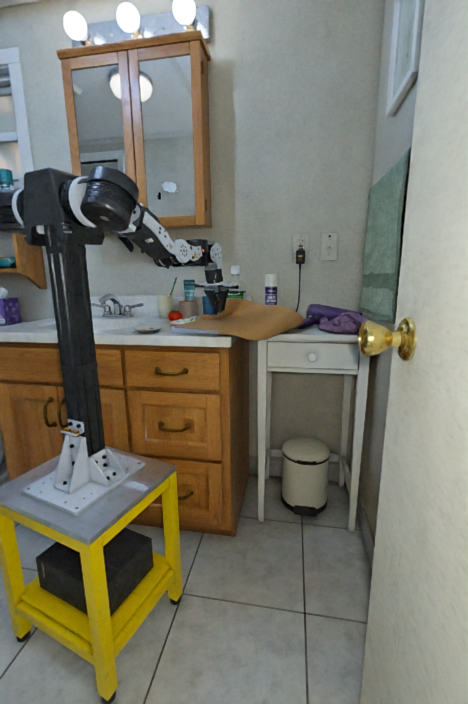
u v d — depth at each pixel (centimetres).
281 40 134.3
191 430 116.9
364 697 71.0
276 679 87.7
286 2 131.3
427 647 43.0
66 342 84.1
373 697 64.9
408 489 49.8
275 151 143.2
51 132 158.1
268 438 167.2
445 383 39.5
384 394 111.6
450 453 38.2
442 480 39.9
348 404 156.3
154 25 138.4
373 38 128.9
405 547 50.6
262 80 138.4
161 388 117.5
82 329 84.5
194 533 137.5
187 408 116.1
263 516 142.8
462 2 37.1
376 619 63.8
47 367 121.6
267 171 145.4
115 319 155.7
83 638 84.4
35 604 92.6
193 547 130.4
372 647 66.0
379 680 61.5
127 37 141.1
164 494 99.5
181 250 89.1
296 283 153.2
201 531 137.5
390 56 106.7
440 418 40.6
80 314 83.6
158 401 116.6
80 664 91.7
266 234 151.0
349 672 89.0
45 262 172.9
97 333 117.2
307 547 129.7
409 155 68.1
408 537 49.5
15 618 95.1
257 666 90.7
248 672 89.3
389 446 58.2
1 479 172.5
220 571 119.8
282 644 96.0
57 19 147.2
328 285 150.9
